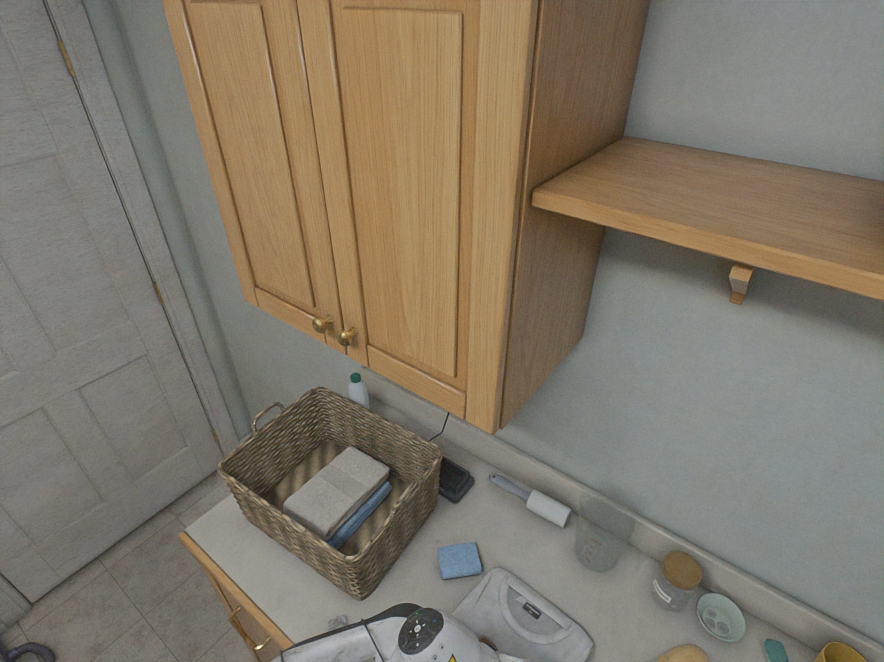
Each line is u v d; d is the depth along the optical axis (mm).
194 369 2087
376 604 1037
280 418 1223
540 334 759
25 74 1329
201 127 844
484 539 1162
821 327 708
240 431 2436
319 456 1353
